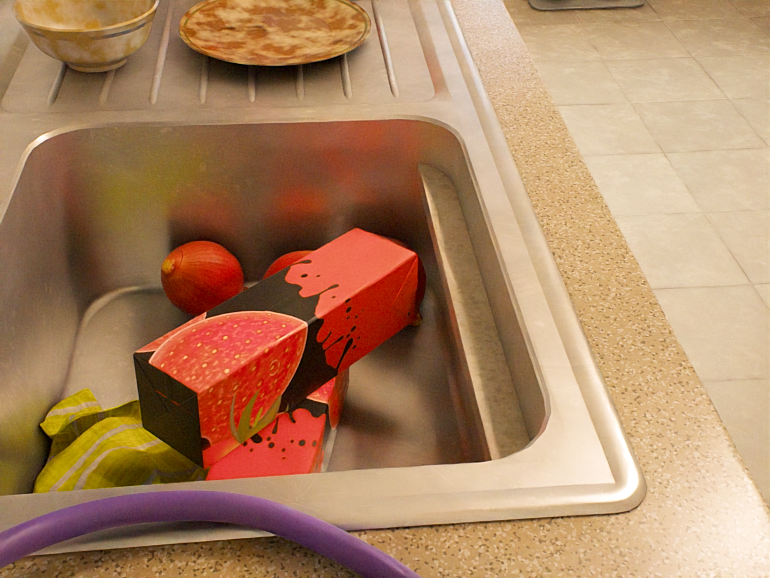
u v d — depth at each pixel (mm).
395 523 480
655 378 572
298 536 459
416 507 485
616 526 485
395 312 747
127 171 835
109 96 863
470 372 634
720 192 2442
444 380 812
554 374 568
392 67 918
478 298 698
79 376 810
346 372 774
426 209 811
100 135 814
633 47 3155
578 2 3455
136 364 622
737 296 2099
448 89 872
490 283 689
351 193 869
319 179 858
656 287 2121
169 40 963
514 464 511
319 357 682
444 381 811
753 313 2053
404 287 741
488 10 1032
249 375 622
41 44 860
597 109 2803
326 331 677
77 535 453
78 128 807
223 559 465
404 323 765
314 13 1000
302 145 837
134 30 862
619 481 502
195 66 916
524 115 840
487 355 648
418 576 442
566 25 3298
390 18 1019
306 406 683
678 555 472
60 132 800
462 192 788
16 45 932
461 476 504
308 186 860
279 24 978
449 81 885
